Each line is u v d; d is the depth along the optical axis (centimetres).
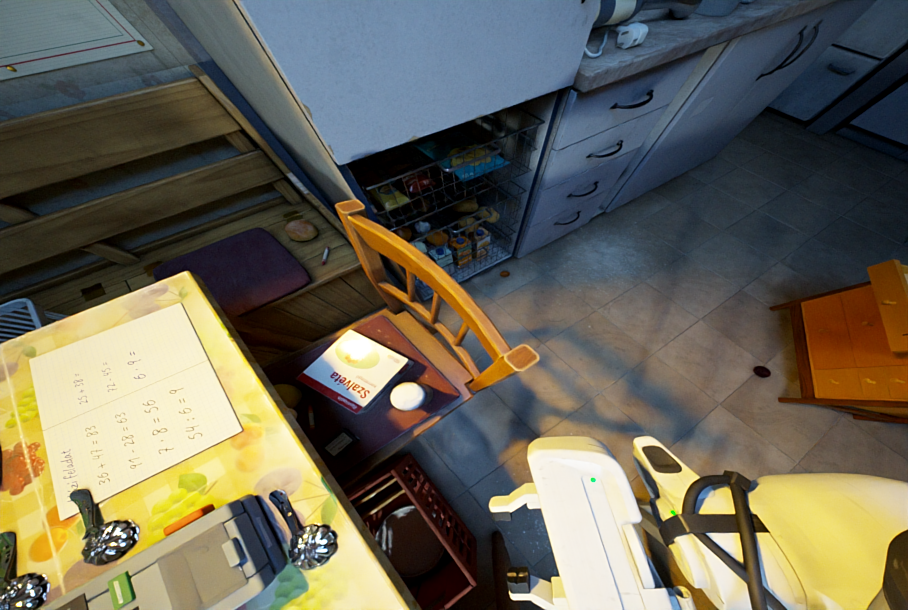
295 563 29.6
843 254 142.4
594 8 42.6
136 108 55.8
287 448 35.3
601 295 129.1
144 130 58.9
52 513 32.0
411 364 65.0
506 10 36.2
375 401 60.2
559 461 22.8
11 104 50.1
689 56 64.7
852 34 152.5
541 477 22.9
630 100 67.1
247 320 79.5
